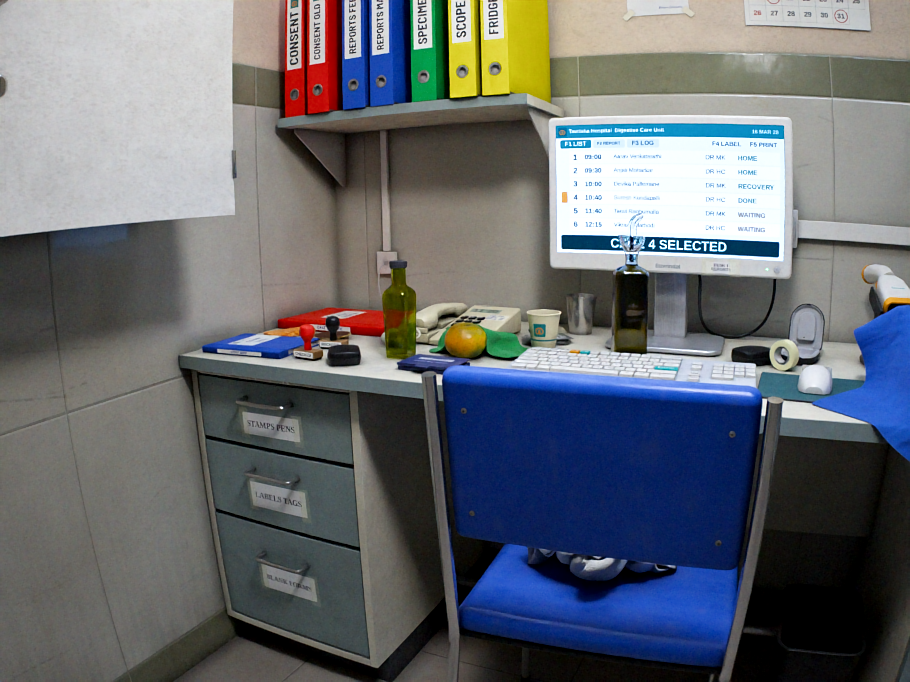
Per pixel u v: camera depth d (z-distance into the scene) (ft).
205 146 3.559
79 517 3.863
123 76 2.974
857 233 4.340
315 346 4.825
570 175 4.621
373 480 4.363
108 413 4.082
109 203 3.013
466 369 2.738
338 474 4.325
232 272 5.083
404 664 4.912
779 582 5.093
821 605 4.067
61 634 3.669
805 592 4.116
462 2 4.396
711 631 2.882
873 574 4.149
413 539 4.922
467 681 4.750
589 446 2.600
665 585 3.331
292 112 5.201
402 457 4.695
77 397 3.849
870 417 2.874
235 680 4.671
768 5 4.329
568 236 4.711
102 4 2.768
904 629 3.034
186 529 4.756
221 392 4.648
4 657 3.256
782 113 4.467
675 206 4.354
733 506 2.452
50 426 3.663
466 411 2.751
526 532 2.851
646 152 4.365
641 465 2.543
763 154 4.032
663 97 4.829
